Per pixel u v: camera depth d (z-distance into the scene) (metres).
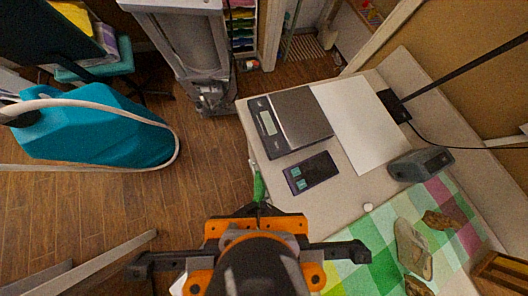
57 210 0.893
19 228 0.839
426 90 0.316
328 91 0.373
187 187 1.051
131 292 0.698
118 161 0.764
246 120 0.311
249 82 1.459
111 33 0.784
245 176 1.143
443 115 0.334
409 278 0.244
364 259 0.081
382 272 0.250
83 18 0.660
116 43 0.800
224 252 0.065
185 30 0.590
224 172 1.128
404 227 0.263
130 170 0.899
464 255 0.286
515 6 0.229
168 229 0.951
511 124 0.268
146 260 0.076
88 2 0.972
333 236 0.258
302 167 0.287
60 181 0.943
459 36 0.292
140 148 0.801
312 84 0.377
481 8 0.258
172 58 0.676
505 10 0.238
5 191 0.883
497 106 0.277
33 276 0.684
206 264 0.073
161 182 1.035
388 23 0.390
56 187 0.931
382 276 0.248
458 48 0.299
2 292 0.597
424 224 0.293
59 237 0.854
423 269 0.223
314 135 0.282
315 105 0.308
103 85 0.662
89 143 0.578
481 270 0.276
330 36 1.646
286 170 0.279
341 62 1.736
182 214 0.991
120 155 0.746
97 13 1.035
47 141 0.474
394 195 0.307
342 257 0.085
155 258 0.077
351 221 0.275
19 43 0.525
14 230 0.833
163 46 0.614
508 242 0.301
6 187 0.890
